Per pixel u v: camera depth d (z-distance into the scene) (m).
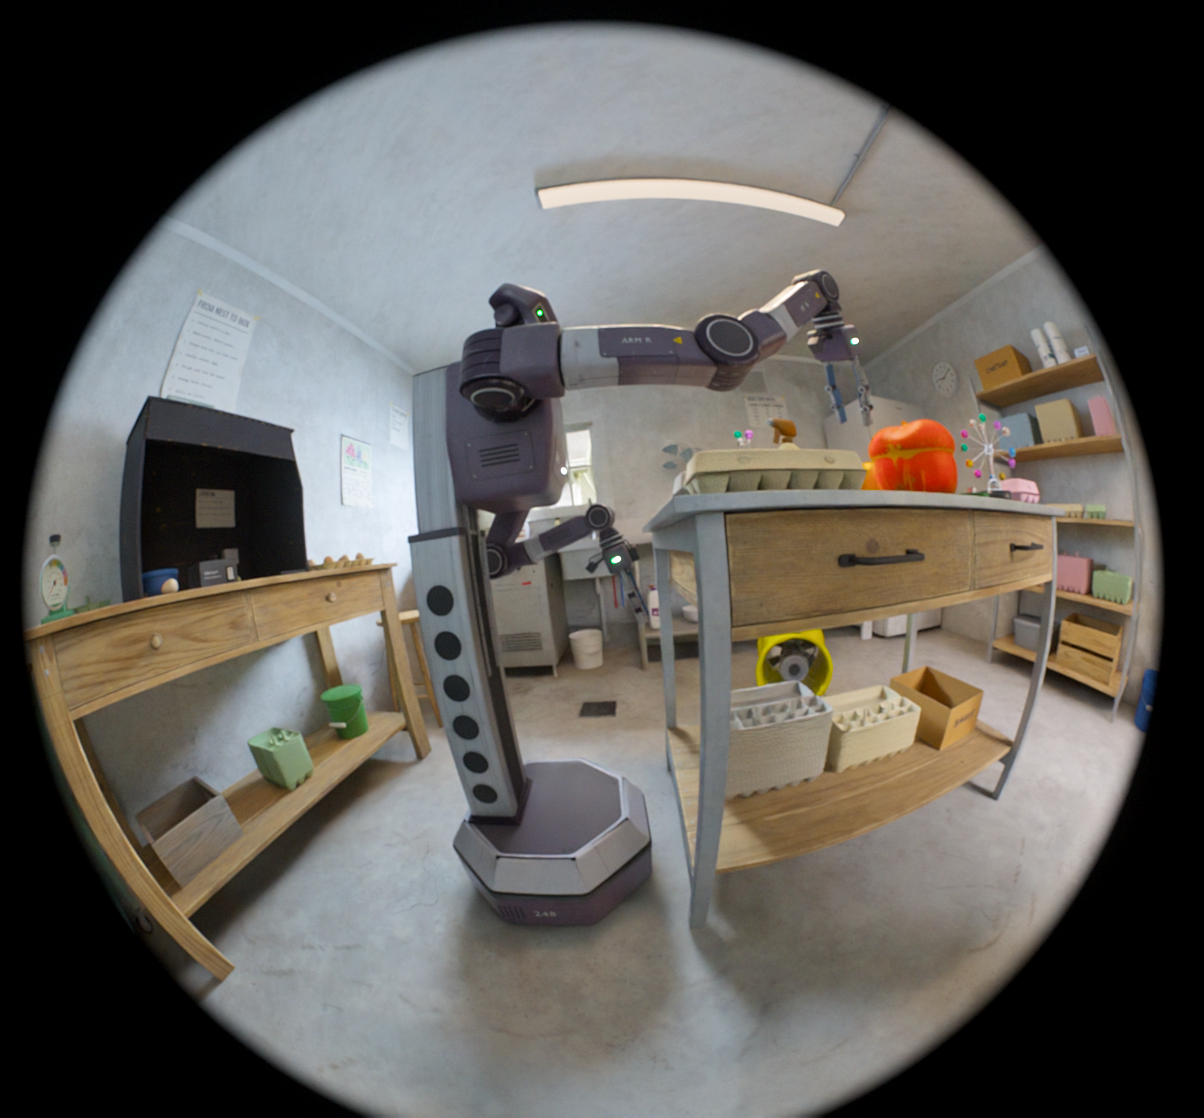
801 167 0.459
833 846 0.638
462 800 1.093
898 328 1.482
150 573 0.396
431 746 1.494
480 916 0.591
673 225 1.056
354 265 0.932
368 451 1.803
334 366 1.378
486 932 0.541
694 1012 0.295
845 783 0.664
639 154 0.591
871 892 0.433
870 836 0.610
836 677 1.673
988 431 1.100
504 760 0.691
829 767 0.749
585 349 0.383
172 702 0.523
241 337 0.684
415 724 1.368
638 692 1.975
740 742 0.701
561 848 0.594
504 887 0.534
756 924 0.487
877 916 0.357
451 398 0.507
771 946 0.411
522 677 2.427
